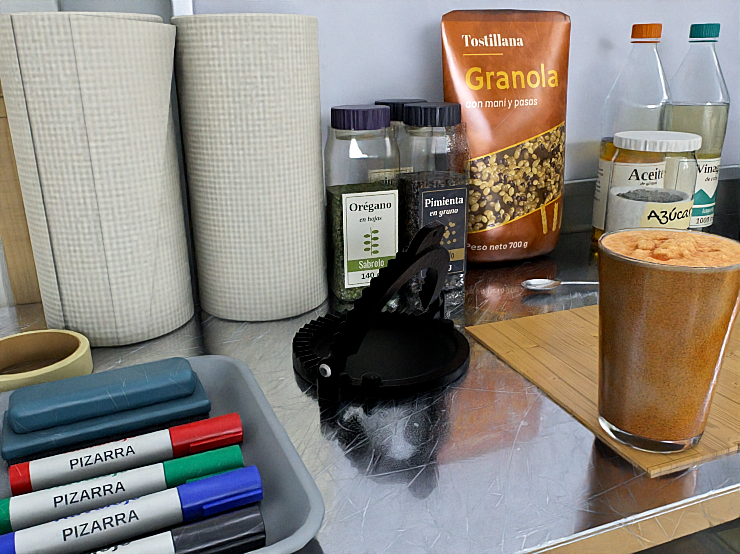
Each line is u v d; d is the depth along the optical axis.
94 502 0.354
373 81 0.749
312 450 0.425
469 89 0.719
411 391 0.490
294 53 0.572
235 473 0.364
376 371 0.522
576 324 0.608
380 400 0.485
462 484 0.390
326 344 0.571
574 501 0.374
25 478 0.370
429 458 0.415
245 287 0.619
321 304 0.673
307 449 0.426
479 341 0.581
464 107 0.722
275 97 0.570
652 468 0.397
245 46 0.550
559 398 0.479
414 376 0.512
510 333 0.590
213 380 0.500
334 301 0.680
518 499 0.376
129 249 0.559
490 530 0.352
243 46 0.550
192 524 0.326
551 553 0.345
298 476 0.364
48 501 0.348
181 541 0.316
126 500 0.346
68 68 0.504
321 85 0.729
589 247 0.854
